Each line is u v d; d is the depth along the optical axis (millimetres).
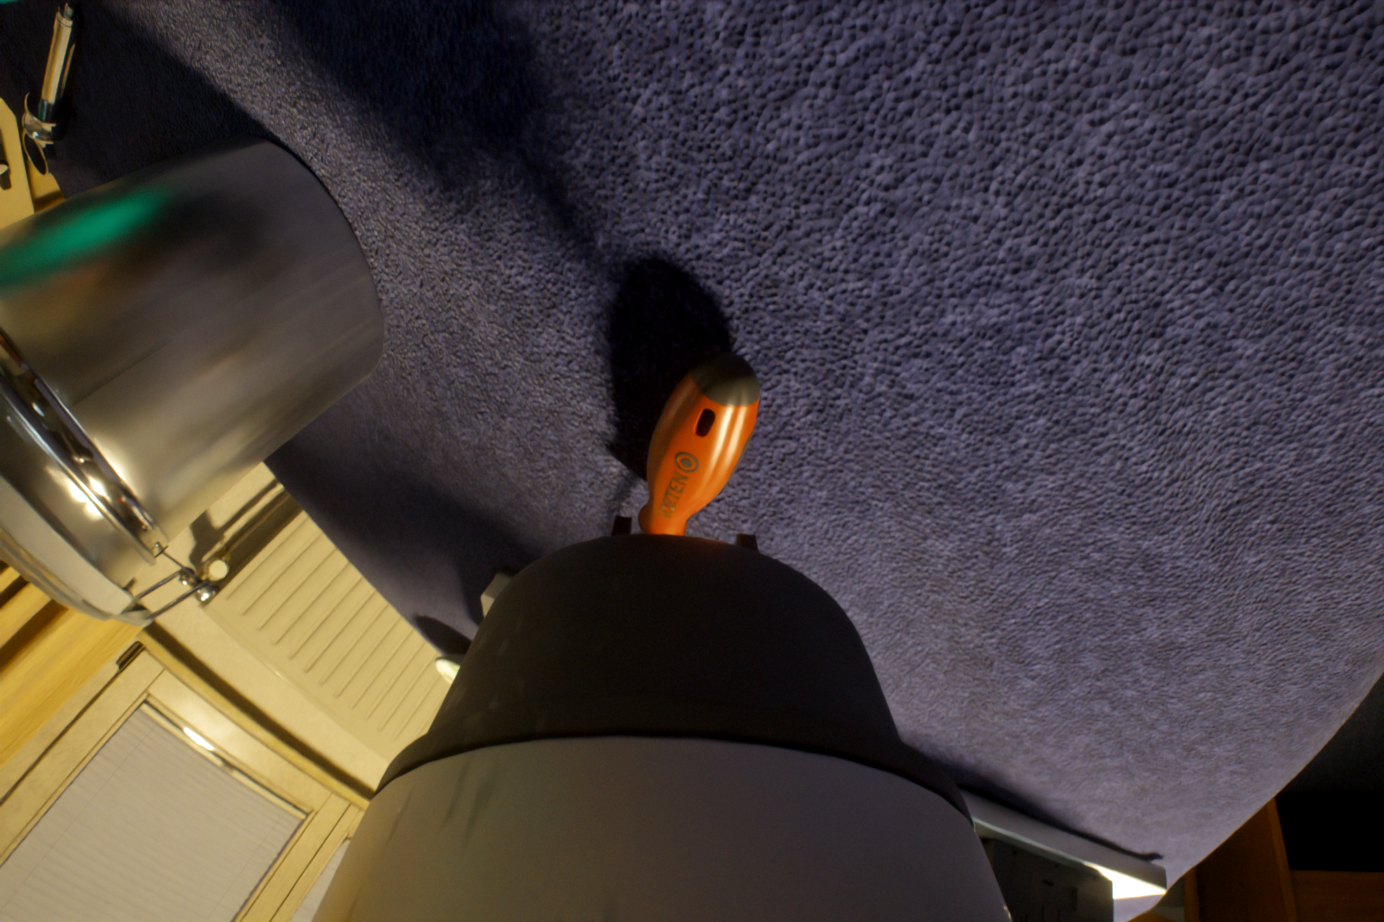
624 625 69
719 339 147
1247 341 85
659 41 99
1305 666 120
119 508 119
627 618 70
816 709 60
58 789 742
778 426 157
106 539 118
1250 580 115
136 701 909
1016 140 86
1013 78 80
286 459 357
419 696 1295
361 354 199
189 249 128
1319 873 710
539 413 199
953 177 92
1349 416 79
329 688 1111
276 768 1126
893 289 112
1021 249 95
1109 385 103
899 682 218
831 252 113
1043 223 91
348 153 150
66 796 758
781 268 124
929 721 230
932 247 102
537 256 150
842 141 96
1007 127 85
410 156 141
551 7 102
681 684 59
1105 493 120
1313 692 124
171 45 147
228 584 970
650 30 98
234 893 978
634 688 58
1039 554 143
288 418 177
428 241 162
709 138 110
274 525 1171
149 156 195
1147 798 199
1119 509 120
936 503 147
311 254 161
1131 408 104
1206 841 211
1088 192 86
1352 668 112
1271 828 831
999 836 248
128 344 114
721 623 70
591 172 129
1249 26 54
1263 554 110
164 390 125
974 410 123
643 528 183
